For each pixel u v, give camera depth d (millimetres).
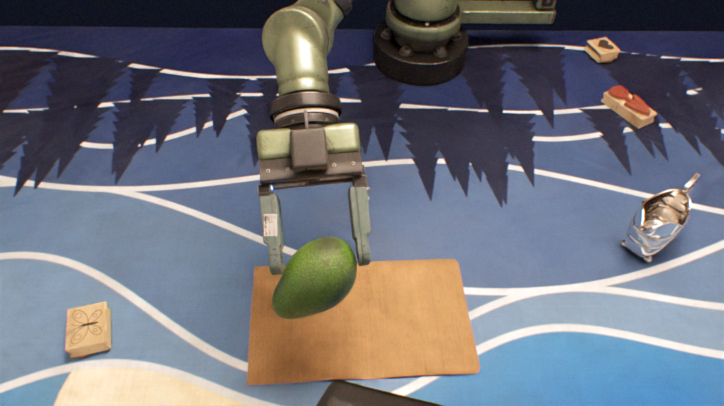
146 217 841
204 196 870
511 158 940
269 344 714
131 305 746
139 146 937
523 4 1075
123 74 1058
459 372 693
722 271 804
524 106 1026
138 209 851
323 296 554
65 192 869
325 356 698
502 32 1177
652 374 702
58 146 932
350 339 718
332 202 869
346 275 556
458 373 692
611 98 1016
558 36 1173
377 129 977
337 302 569
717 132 993
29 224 828
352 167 557
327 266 547
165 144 941
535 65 1107
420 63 1023
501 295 769
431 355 702
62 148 929
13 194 864
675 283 789
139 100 1011
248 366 693
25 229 822
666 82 1081
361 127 980
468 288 775
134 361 697
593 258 813
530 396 680
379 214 856
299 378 684
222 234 824
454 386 686
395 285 769
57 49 1102
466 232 838
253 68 1079
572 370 703
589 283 785
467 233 836
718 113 1026
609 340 730
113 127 965
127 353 703
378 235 830
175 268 785
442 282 771
